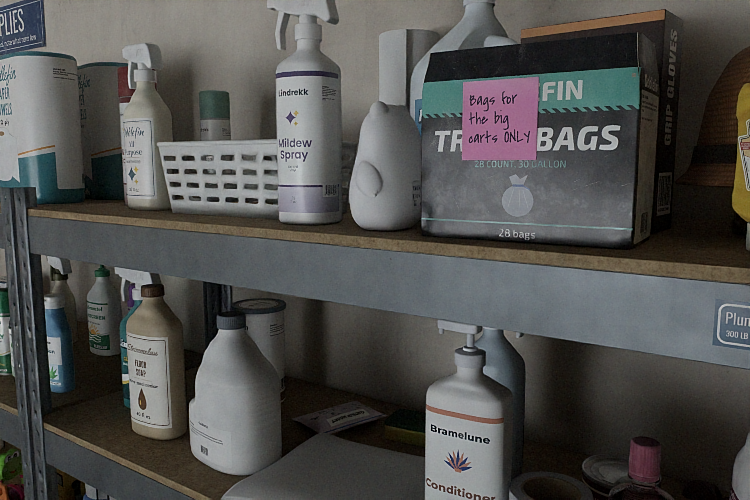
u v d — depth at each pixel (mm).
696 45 876
